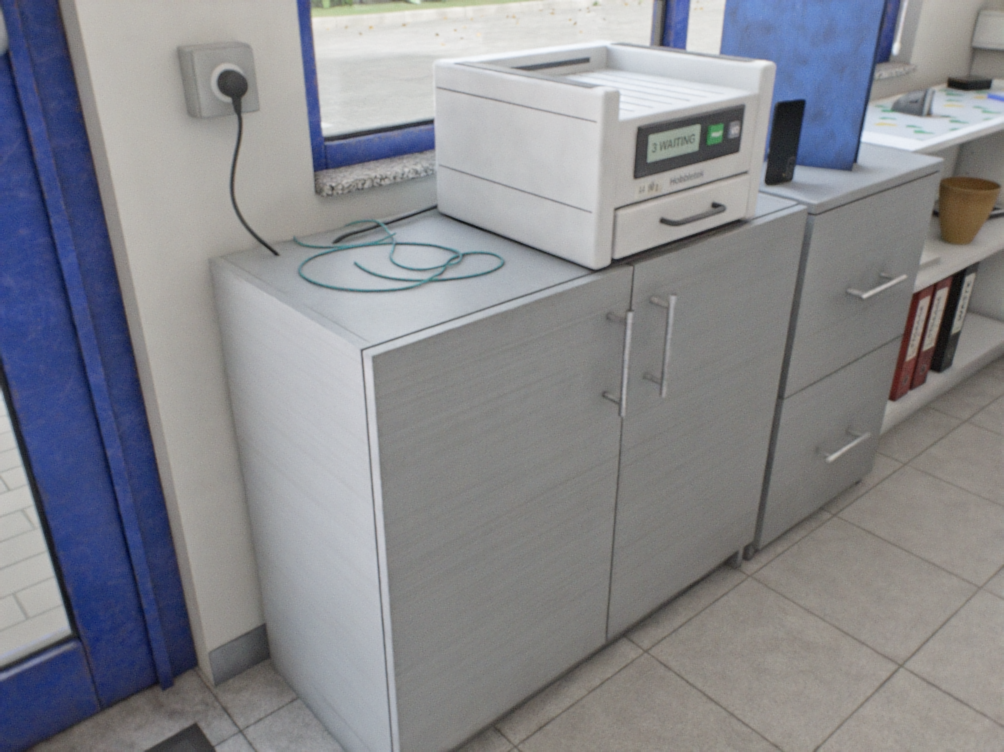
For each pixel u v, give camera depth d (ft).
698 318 4.716
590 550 4.819
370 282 3.986
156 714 5.146
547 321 3.929
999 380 8.845
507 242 4.476
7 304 4.020
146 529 4.892
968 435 7.913
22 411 4.230
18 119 3.793
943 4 8.245
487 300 3.804
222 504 4.924
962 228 7.893
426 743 4.445
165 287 4.269
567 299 3.965
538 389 4.052
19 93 3.717
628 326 4.107
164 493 4.882
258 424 4.413
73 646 4.857
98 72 3.750
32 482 4.450
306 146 4.496
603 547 4.895
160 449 4.677
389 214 4.977
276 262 4.209
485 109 4.310
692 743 4.972
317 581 4.453
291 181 4.509
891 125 6.924
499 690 4.712
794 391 5.755
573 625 4.975
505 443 4.033
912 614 5.894
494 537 4.223
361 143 4.927
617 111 3.800
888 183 5.592
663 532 5.277
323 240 4.494
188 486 4.741
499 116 4.249
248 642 5.365
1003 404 8.414
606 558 4.956
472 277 4.044
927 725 5.095
